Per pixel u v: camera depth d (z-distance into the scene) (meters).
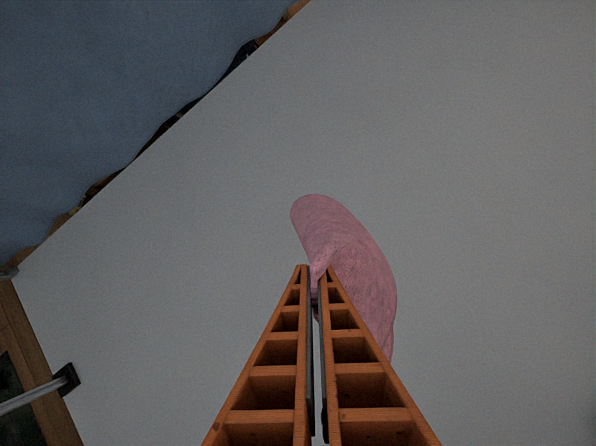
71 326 0.725
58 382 0.686
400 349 0.542
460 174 0.545
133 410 0.663
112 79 0.547
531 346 0.494
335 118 0.613
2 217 0.659
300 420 0.056
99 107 0.576
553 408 0.479
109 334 0.697
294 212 0.259
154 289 0.679
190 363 0.640
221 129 0.676
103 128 0.616
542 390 0.484
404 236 0.558
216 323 0.634
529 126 0.525
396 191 0.570
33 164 0.596
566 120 0.512
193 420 0.626
